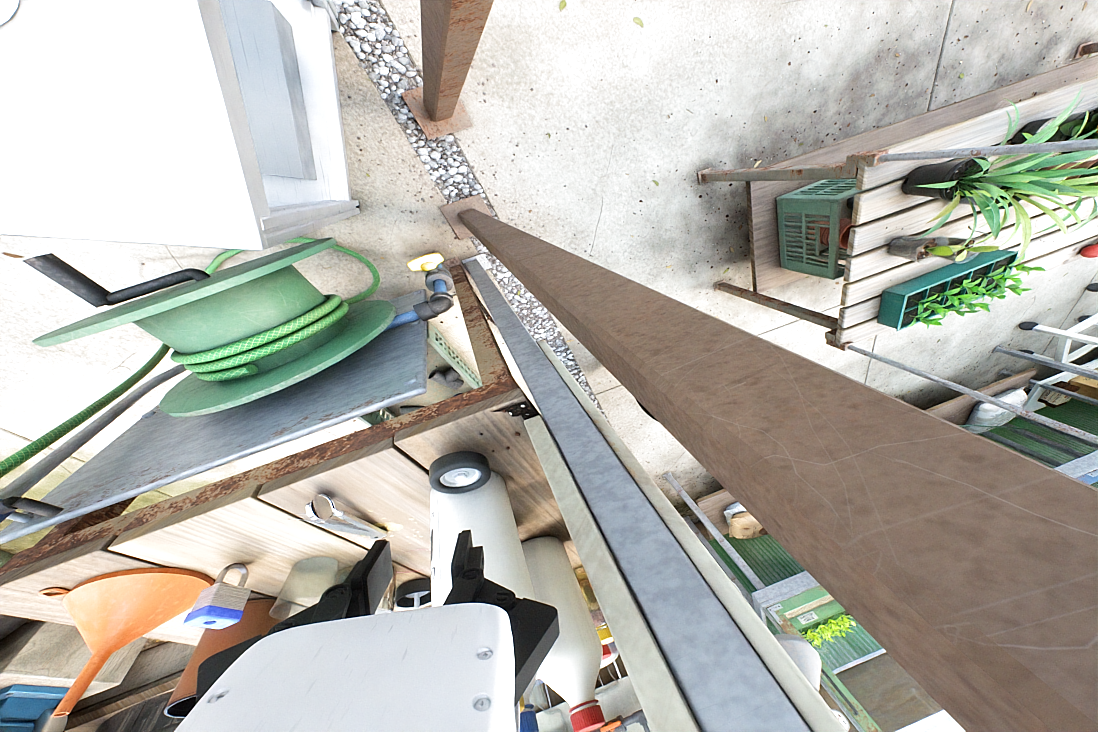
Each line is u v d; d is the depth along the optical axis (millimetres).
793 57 1014
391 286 1096
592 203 1107
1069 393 2251
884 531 74
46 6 261
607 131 1001
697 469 2226
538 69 883
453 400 431
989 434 2614
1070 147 462
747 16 930
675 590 201
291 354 502
